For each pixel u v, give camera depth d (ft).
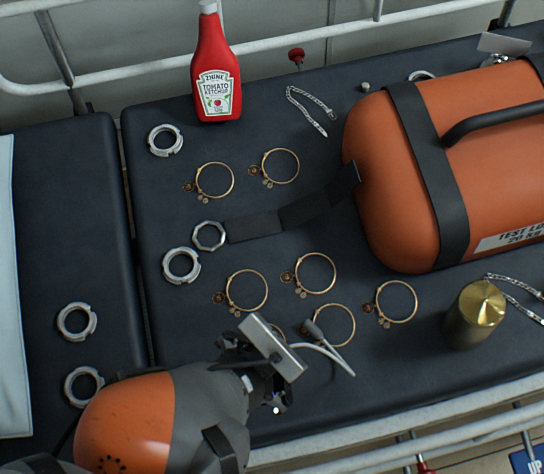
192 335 3.587
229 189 4.062
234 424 2.322
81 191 4.092
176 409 2.285
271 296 3.694
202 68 4.148
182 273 3.786
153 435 2.204
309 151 4.189
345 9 5.100
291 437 3.347
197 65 4.148
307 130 4.272
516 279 3.674
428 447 3.389
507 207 3.464
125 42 4.872
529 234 3.591
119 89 5.265
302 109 4.353
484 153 3.595
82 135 4.310
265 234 3.888
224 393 2.544
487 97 3.792
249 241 3.880
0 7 3.843
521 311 3.565
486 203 3.462
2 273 3.544
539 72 3.861
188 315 3.650
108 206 4.032
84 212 4.014
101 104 5.362
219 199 4.034
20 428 3.159
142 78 5.220
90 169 4.174
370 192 3.636
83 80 4.452
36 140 4.300
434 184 3.505
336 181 3.782
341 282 3.721
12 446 3.267
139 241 3.924
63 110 5.322
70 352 3.548
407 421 3.525
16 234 3.944
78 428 2.273
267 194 4.041
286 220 3.913
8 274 3.574
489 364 3.422
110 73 4.472
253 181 4.092
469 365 3.426
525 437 4.205
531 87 3.819
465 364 3.431
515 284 3.654
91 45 4.822
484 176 3.527
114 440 2.192
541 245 3.776
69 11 4.526
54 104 5.242
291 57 4.983
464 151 3.608
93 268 3.817
